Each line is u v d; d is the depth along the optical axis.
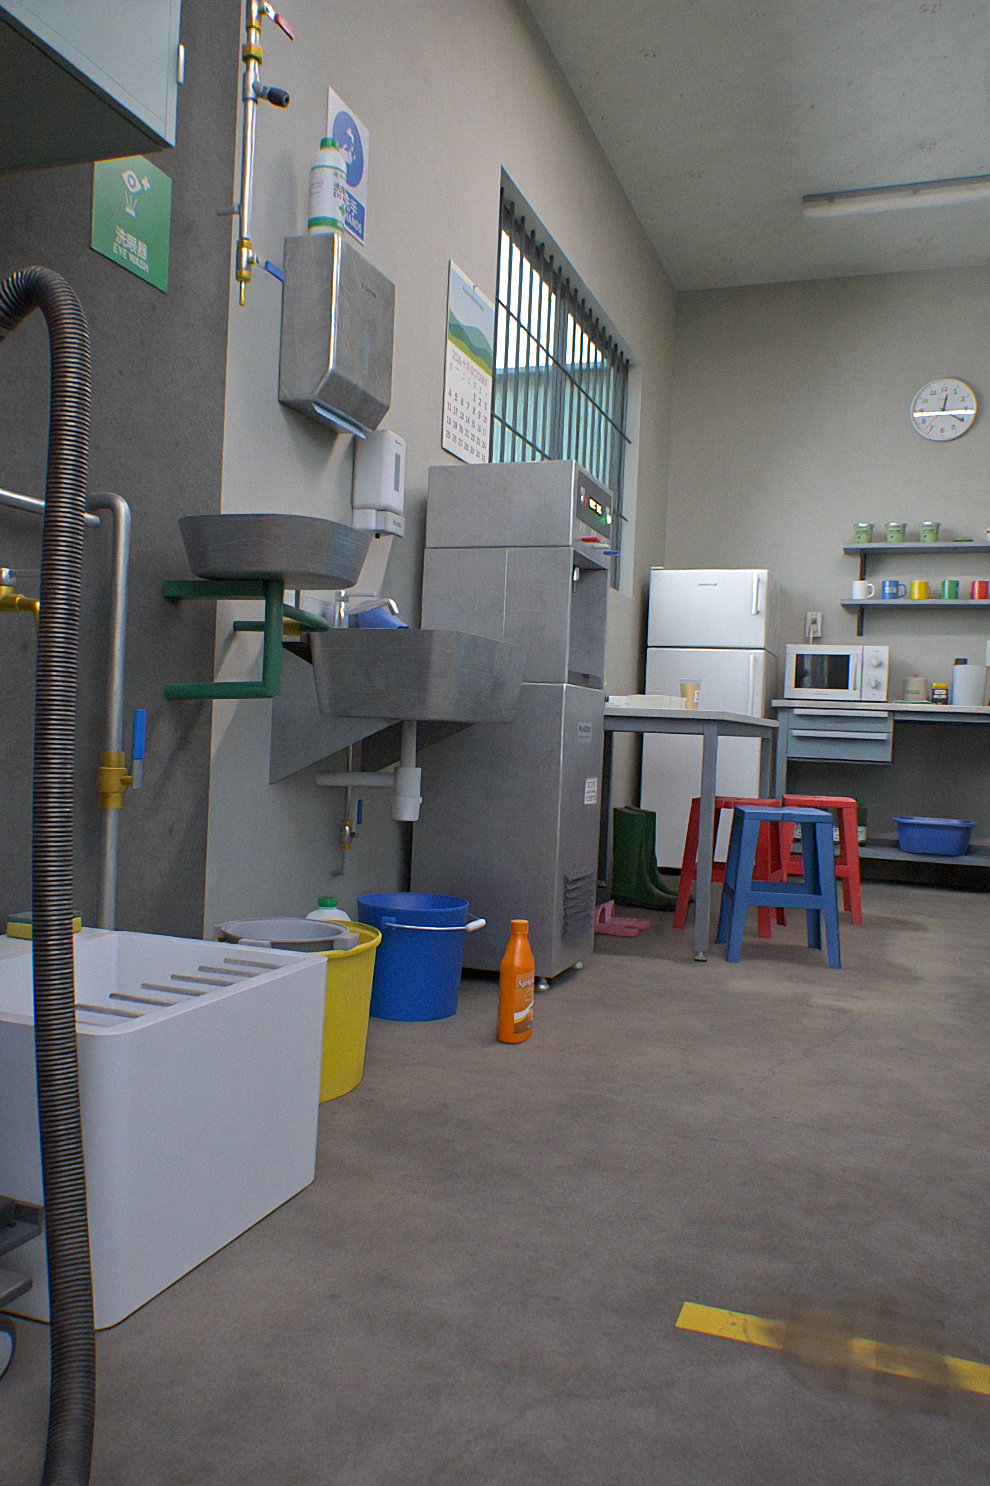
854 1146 1.907
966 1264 1.488
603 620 3.267
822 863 3.438
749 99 4.258
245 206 2.123
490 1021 2.619
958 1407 1.164
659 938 3.790
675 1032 2.593
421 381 3.101
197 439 2.160
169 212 2.046
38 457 1.775
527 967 2.456
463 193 3.318
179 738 2.148
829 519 5.852
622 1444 1.079
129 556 1.989
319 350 2.379
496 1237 1.507
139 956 1.764
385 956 2.588
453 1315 1.303
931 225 5.220
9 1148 1.260
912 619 5.716
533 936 2.933
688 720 3.443
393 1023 2.565
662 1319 1.314
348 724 2.391
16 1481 0.991
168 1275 1.331
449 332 3.247
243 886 2.378
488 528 2.981
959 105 4.238
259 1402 1.121
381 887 3.004
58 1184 1.076
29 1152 1.250
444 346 3.237
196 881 2.219
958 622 5.644
